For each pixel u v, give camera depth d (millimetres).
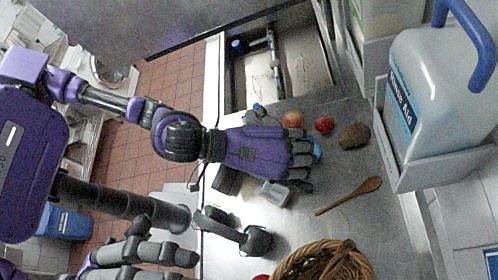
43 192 796
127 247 299
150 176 2274
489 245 275
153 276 275
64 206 2340
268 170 605
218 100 1096
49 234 1859
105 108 929
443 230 446
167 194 1764
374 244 657
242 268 759
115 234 2142
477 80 162
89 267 315
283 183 651
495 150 231
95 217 2325
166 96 2681
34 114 786
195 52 2826
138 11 534
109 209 1120
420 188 342
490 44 142
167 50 646
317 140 850
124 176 2405
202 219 649
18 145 727
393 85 259
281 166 597
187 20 568
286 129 604
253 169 610
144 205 1291
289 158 601
